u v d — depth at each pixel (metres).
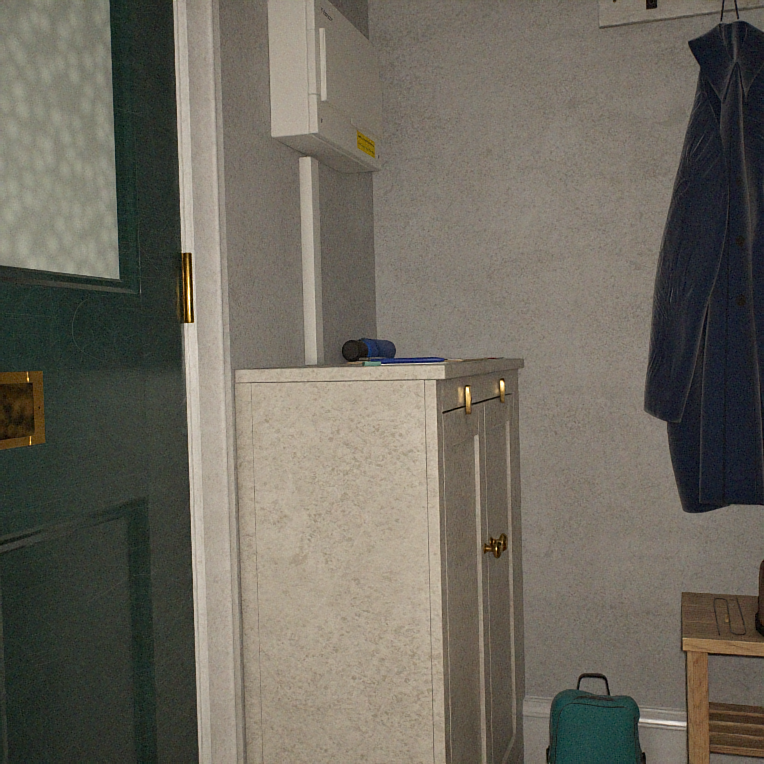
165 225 1.272
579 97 1.992
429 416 1.360
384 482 1.386
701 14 1.899
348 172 1.930
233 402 1.453
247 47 1.522
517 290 2.049
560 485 2.037
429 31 2.086
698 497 1.898
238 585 1.460
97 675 1.134
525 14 2.020
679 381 1.860
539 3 2.010
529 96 2.024
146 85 1.231
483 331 2.076
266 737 1.462
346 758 1.422
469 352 2.087
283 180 1.653
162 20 1.273
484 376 1.696
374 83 1.846
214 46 1.369
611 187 1.979
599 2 1.953
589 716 1.824
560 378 2.028
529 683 2.075
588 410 2.012
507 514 1.944
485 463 1.696
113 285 1.169
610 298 1.989
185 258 1.309
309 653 1.434
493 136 2.052
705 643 1.623
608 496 2.007
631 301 1.976
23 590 1.009
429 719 1.379
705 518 1.948
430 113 2.093
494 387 1.786
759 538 1.917
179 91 1.310
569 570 2.038
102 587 1.147
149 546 1.222
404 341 2.133
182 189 1.313
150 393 1.229
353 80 1.725
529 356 2.047
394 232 2.130
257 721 1.466
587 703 1.834
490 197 2.059
